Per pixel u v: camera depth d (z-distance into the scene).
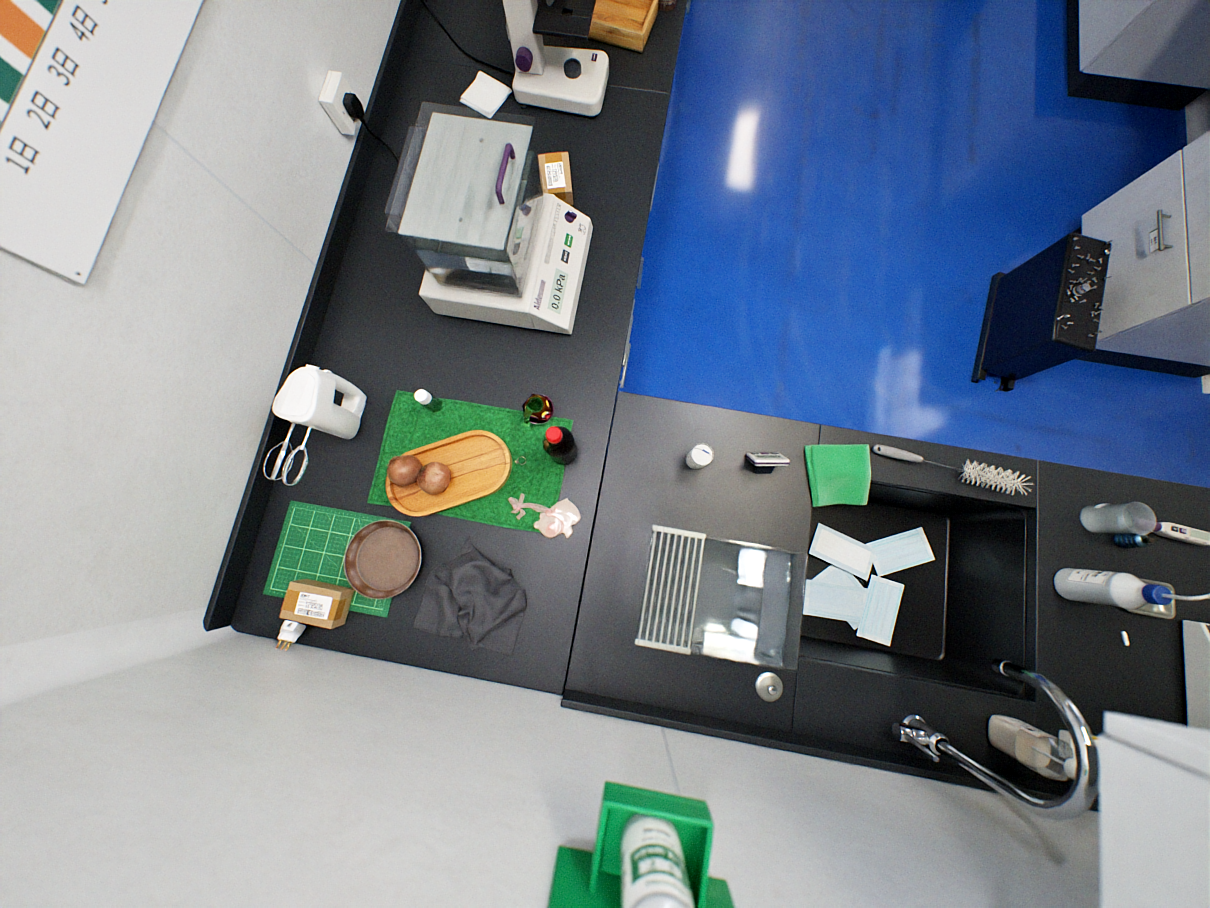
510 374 1.077
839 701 0.940
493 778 0.619
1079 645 0.953
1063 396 1.923
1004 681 1.008
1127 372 1.939
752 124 2.186
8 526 0.607
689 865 0.473
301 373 0.876
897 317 1.997
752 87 2.224
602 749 0.754
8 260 0.565
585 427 1.052
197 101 0.752
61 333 0.628
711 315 2.010
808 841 0.604
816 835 0.620
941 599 1.215
